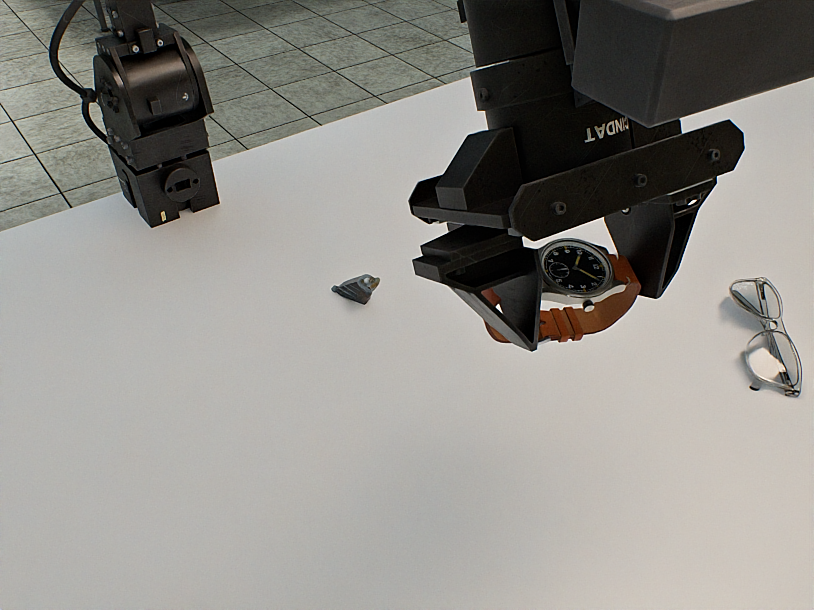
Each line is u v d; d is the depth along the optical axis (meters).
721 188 0.830
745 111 0.987
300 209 0.785
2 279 0.686
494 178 0.266
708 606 0.446
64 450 0.532
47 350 0.612
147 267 0.703
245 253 0.722
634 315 0.656
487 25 0.259
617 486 0.513
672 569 0.464
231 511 0.494
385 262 0.713
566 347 0.623
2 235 0.741
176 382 0.586
